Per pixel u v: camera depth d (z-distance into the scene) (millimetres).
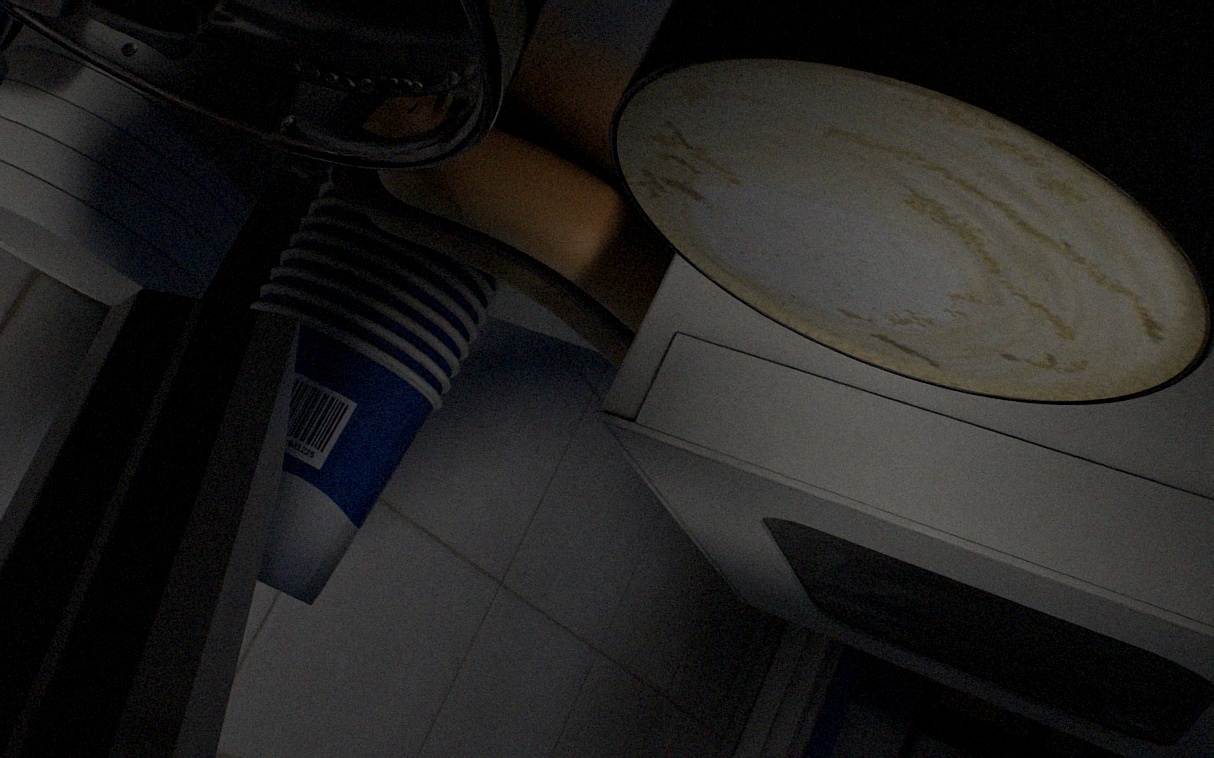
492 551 1071
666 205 176
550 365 1065
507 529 1084
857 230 157
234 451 80
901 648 437
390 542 921
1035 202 133
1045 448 281
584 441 1172
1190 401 278
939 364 185
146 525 73
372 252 512
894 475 288
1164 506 269
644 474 353
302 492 494
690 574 1573
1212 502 266
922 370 189
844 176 147
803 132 141
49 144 391
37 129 392
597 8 337
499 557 1086
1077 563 269
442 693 1066
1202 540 263
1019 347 168
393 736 1012
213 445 80
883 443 292
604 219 419
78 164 392
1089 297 147
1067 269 144
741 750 1942
